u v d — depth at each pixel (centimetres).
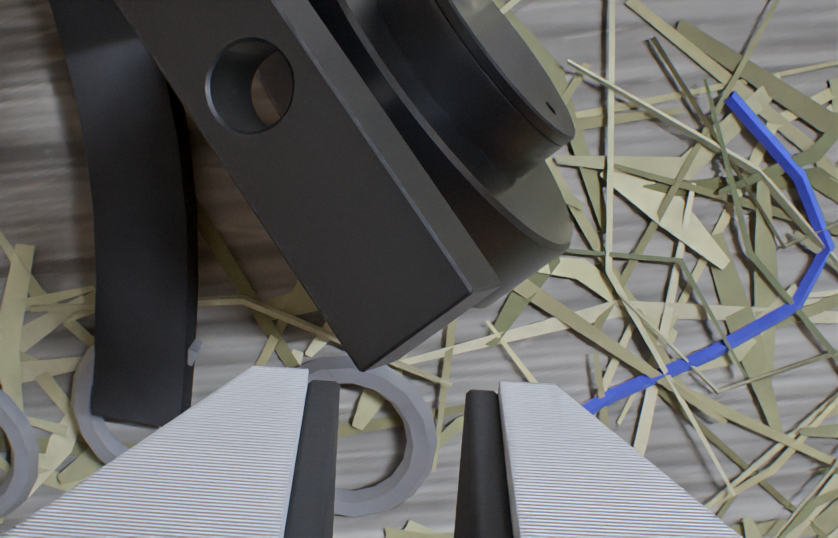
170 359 28.3
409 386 28.4
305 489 8.3
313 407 9.3
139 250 27.6
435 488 29.5
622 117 26.6
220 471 8.1
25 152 27.9
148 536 7.4
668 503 8.1
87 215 28.2
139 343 28.2
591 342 28.2
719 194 26.9
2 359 29.2
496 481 8.6
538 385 9.6
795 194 26.9
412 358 28.4
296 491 8.3
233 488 8.0
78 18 26.2
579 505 8.0
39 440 29.9
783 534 29.1
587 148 26.9
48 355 29.3
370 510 29.1
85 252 28.5
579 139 26.8
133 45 26.3
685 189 27.0
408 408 28.3
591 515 7.9
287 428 8.8
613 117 26.5
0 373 29.3
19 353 29.2
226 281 28.4
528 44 26.3
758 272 27.3
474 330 28.3
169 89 26.6
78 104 26.8
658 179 26.9
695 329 27.9
